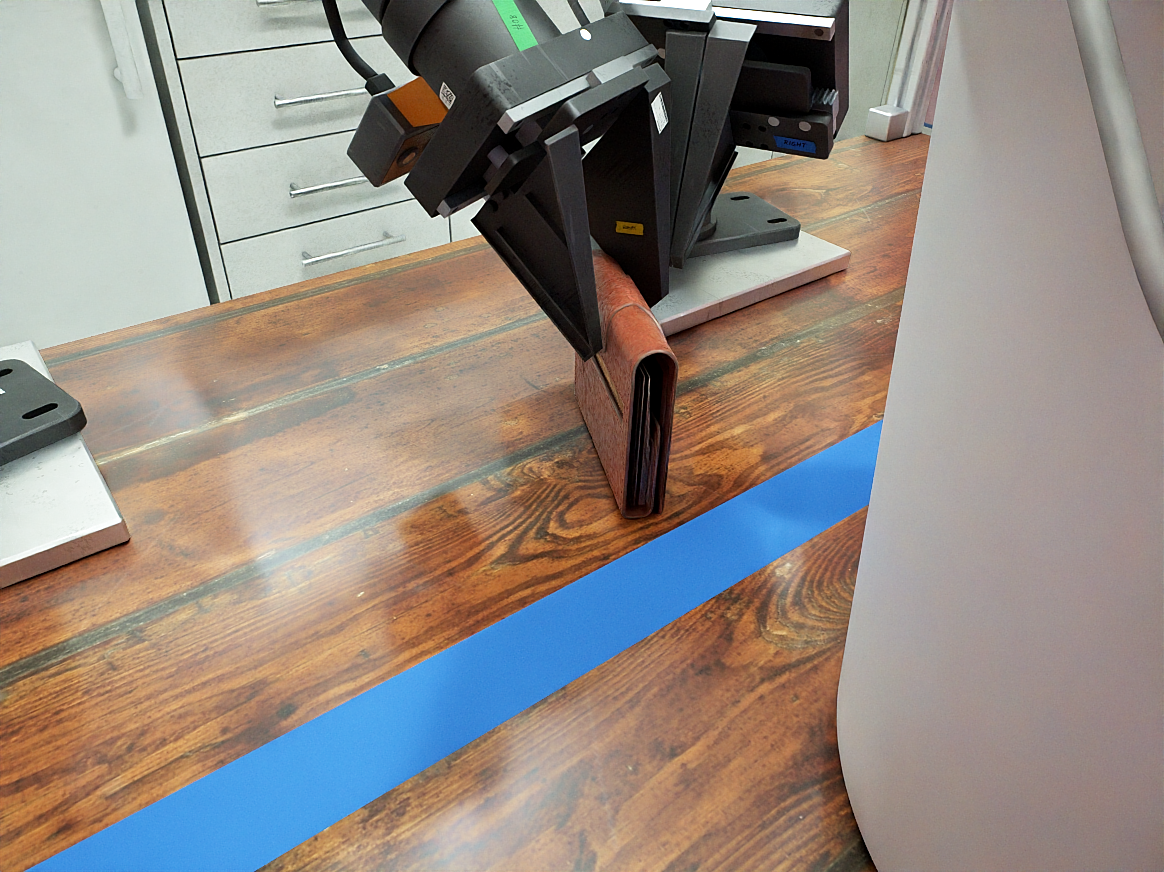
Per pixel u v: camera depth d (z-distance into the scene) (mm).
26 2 1088
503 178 338
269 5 1270
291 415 452
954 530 178
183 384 473
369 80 414
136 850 263
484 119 317
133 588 350
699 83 384
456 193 358
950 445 176
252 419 448
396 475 413
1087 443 138
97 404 456
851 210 710
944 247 172
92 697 307
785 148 420
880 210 711
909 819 223
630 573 364
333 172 1498
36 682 312
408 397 468
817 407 470
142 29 1275
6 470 388
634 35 367
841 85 400
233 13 1283
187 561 363
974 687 182
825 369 503
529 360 503
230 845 265
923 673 202
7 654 322
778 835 272
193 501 394
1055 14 128
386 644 330
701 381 489
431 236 1686
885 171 791
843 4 366
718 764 292
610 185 394
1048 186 135
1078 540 145
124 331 519
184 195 1417
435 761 290
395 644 330
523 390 477
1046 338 141
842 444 443
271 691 311
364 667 321
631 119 369
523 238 369
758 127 416
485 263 609
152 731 296
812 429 453
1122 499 134
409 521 387
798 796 283
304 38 1363
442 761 290
